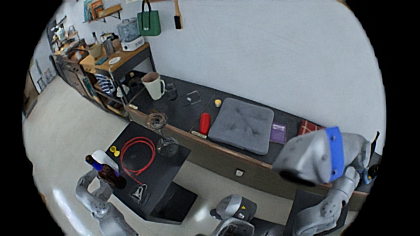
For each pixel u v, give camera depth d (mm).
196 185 1192
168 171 572
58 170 1192
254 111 1012
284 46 734
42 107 2071
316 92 811
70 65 1459
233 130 926
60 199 949
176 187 1176
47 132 1588
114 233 165
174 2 764
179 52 1128
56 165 1232
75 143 1467
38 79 2293
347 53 513
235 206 466
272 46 773
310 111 931
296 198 459
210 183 1199
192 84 1289
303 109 954
